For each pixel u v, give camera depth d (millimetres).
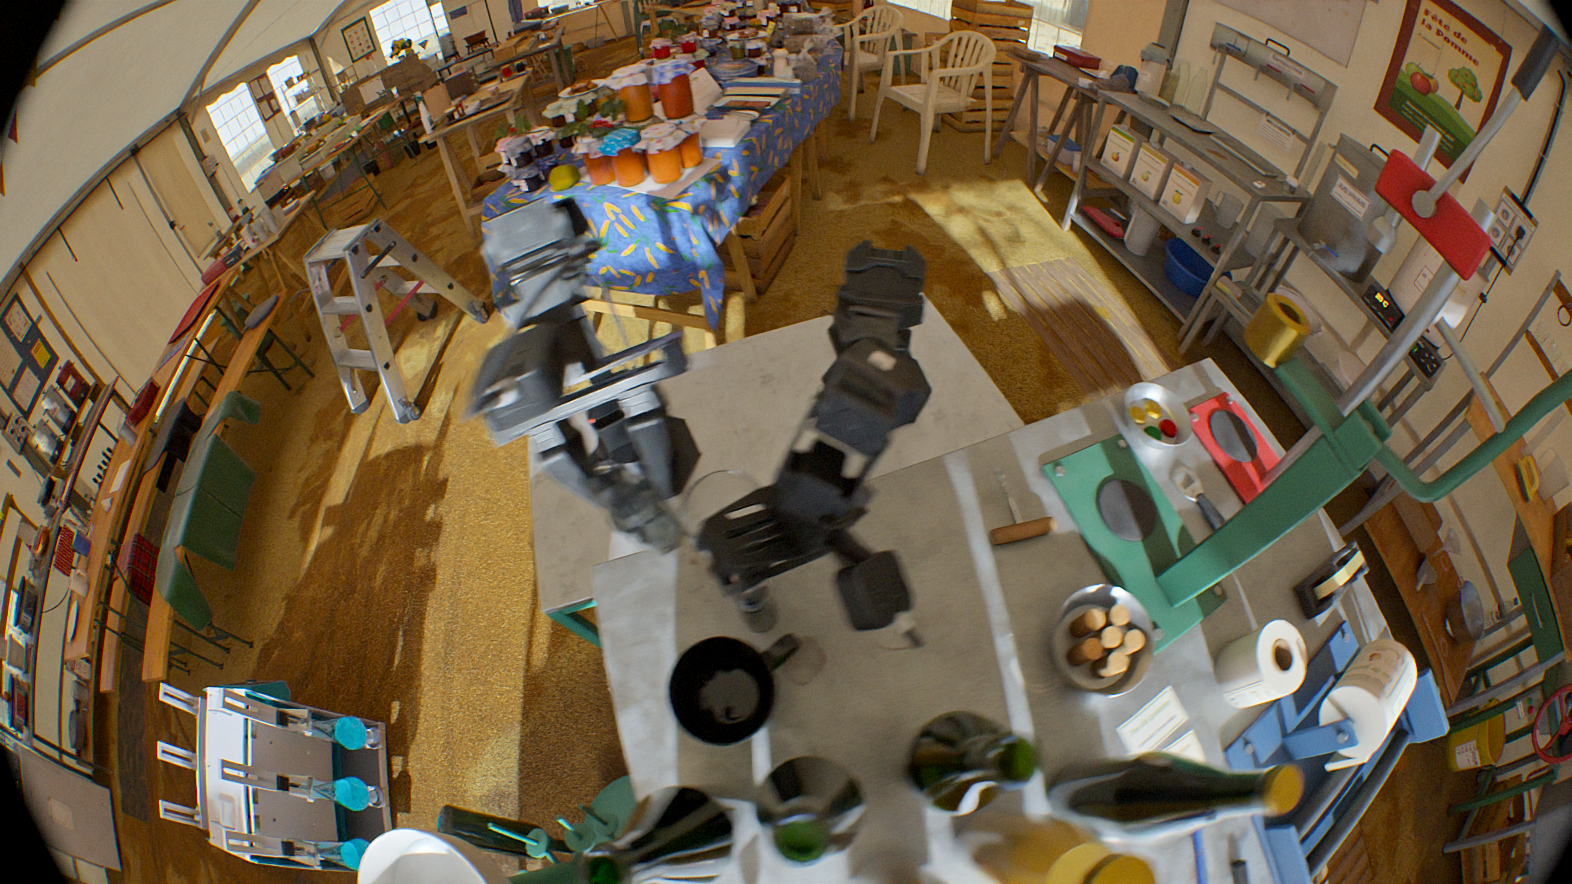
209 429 1246
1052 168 2541
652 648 531
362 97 3421
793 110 1685
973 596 555
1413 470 906
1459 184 652
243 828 480
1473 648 723
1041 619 533
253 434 1836
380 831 884
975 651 518
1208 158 1420
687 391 1001
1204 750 414
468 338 2095
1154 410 688
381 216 3204
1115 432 680
